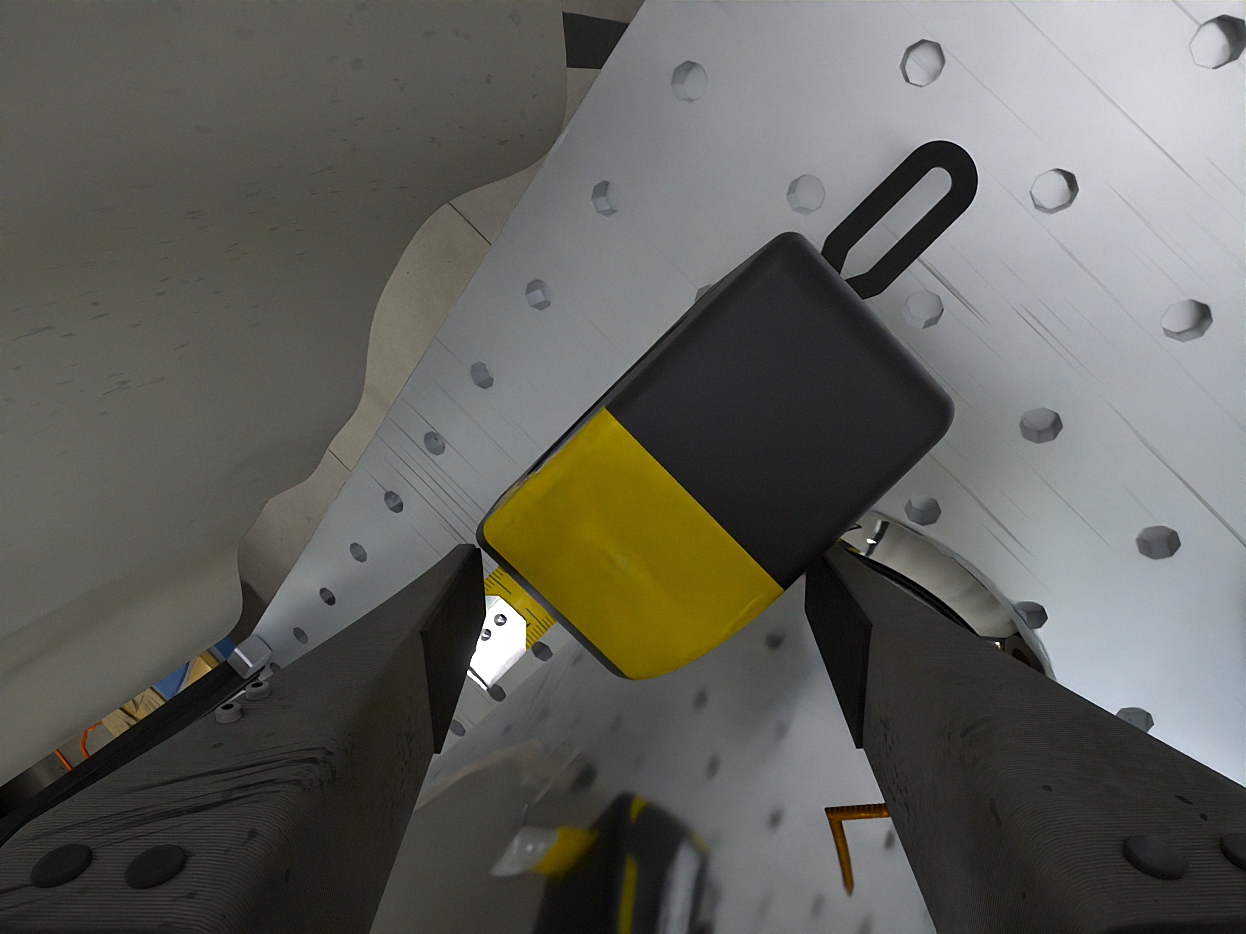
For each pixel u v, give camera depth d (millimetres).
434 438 384
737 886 150
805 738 193
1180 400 236
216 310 261
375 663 101
